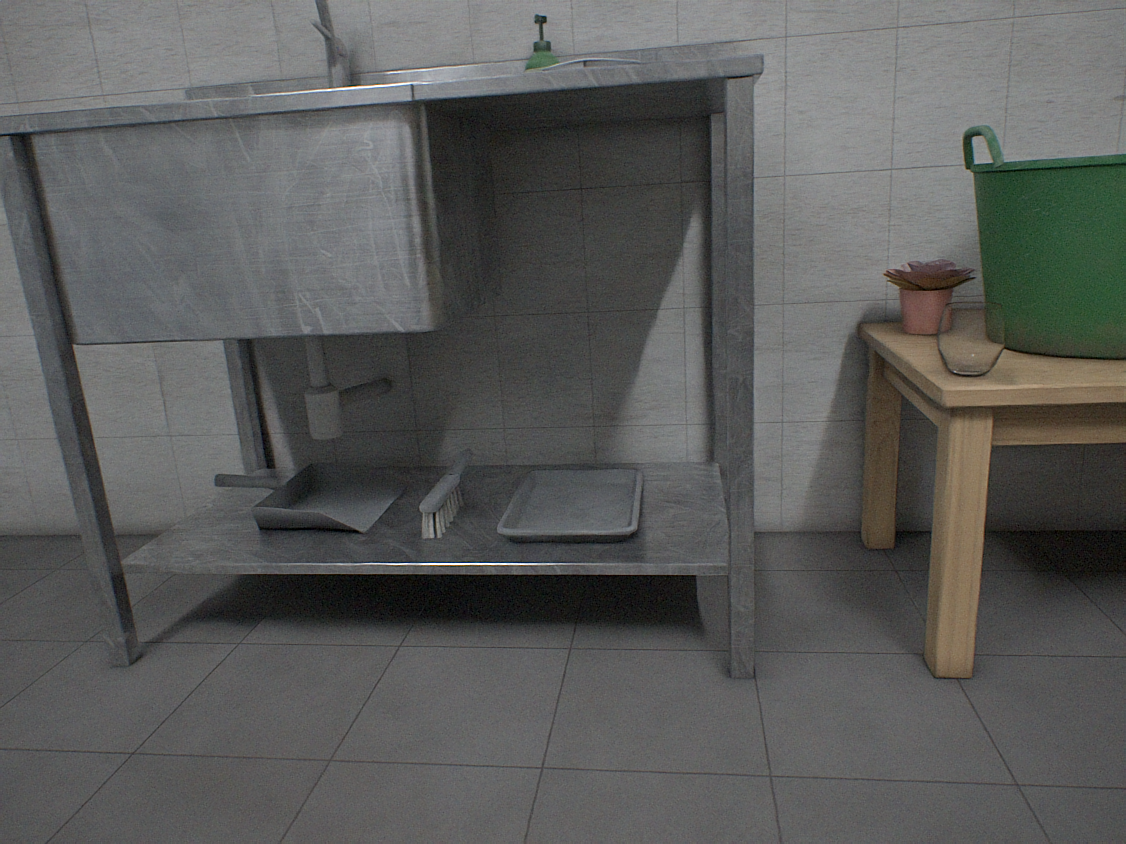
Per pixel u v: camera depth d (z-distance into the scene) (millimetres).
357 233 1182
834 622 1428
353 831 1017
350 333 1225
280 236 1197
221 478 1601
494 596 1597
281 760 1157
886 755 1093
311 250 1197
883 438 1634
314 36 1654
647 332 1730
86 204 1222
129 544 1966
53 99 1756
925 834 958
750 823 991
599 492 1598
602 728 1183
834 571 1613
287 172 1171
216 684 1355
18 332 1916
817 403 1725
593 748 1142
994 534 1733
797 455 1760
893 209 1604
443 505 1472
